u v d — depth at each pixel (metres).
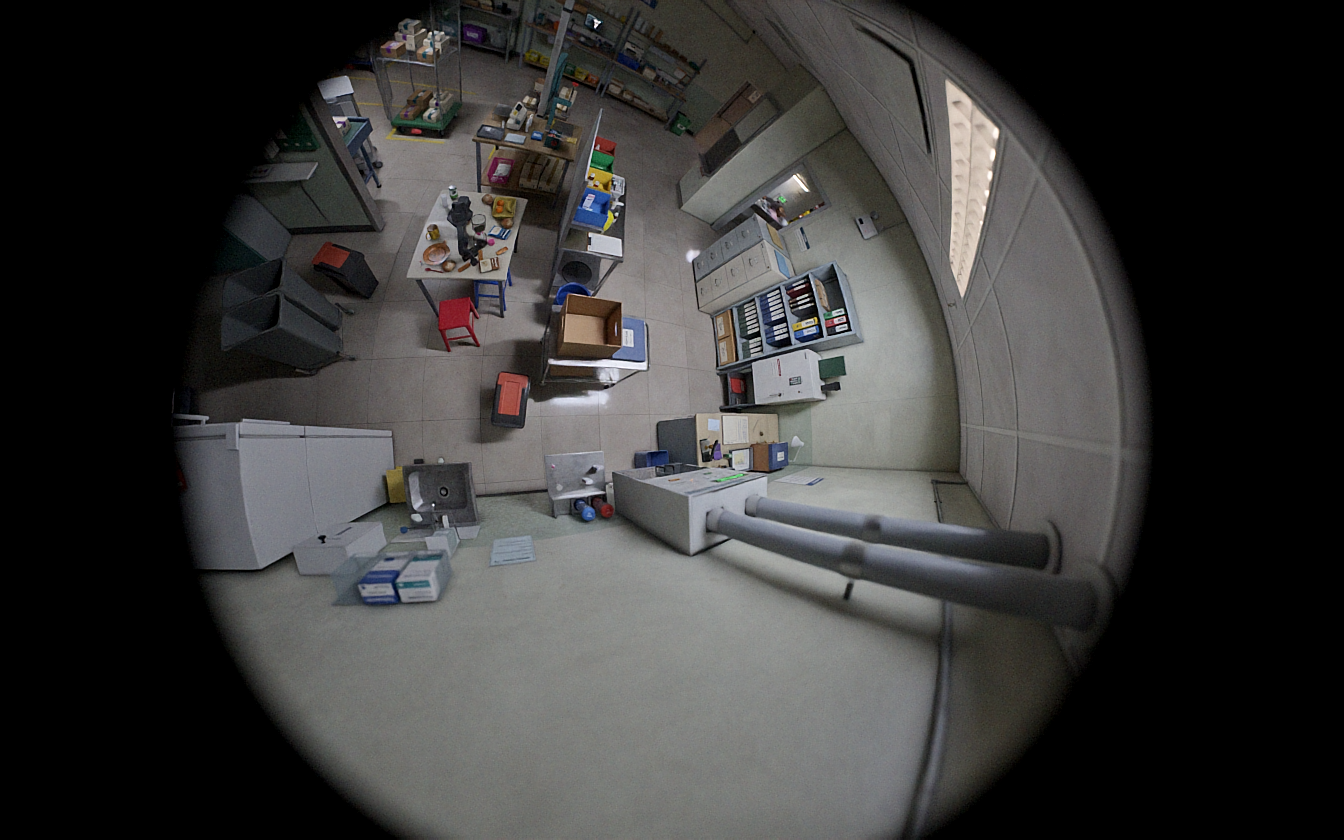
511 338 2.007
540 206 2.034
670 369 3.004
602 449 2.512
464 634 0.372
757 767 0.139
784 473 2.389
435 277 1.052
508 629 0.437
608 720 0.238
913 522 0.494
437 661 0.265
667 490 1.034
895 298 1.565
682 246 3.223
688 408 3.133
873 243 1.588
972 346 0.706
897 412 1.722
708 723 0.230
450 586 0.548
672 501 1.005
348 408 1.089
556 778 0.123
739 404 3.112
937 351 1.314
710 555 0.913
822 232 2.045
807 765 0.122
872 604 0.418
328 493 0.573
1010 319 0.300
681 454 2.482
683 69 1.959
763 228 2.222
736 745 0.181
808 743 0.155
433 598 0.443
